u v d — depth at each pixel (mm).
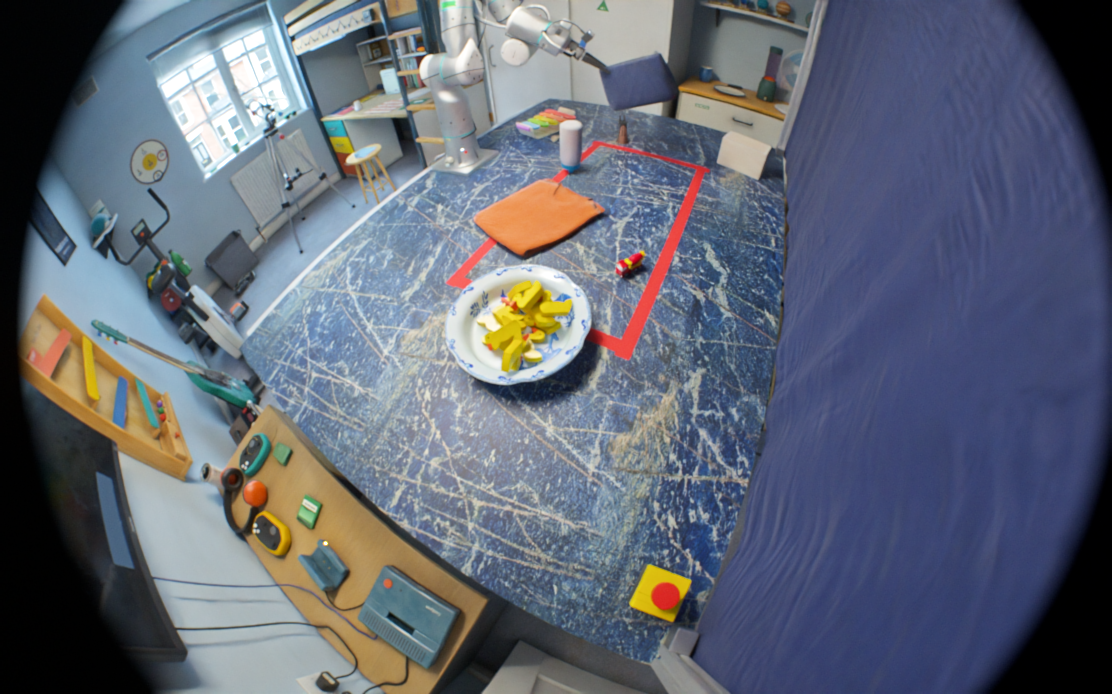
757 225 938
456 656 549
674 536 474
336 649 506
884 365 274
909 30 224
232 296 2021
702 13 1462
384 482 528
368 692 422
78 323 374
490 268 837
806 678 142
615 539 478
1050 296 71
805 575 243
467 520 496
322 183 2819
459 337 655
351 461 547
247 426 1042
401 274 839
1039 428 67
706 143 1293
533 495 524
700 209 979
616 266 794
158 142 1097
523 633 934
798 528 316
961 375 150
